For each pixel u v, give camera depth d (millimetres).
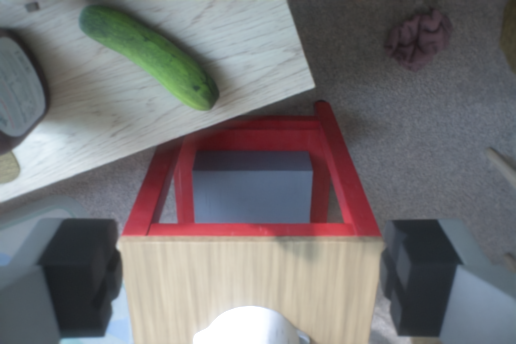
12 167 615
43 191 1349
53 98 576
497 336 81
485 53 1190
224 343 729
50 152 609
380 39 1169
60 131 596
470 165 1335
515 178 1163
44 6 527
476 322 85
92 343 1615
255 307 759
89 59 555
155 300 752
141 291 743
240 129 1111
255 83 572
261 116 1135
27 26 537
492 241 1458
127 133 599
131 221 746
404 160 1324
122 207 1378
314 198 1200
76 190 1349
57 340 91
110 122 592
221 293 748
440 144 1303
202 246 705
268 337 727
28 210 1369
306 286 744
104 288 94
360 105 1247
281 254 715
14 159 610
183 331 784
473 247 90
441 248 90
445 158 1323
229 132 1113
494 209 1404
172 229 732
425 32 1131
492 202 1393
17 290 80
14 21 534
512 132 1290
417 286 88
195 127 597
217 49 552
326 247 710
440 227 96
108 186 1345
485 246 1466
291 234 725
